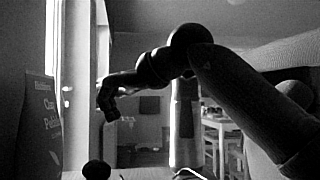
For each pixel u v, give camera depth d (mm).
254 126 285
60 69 1401
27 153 406
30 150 408
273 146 271
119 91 483
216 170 3350
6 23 447
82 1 1584
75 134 1537
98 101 470
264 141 279
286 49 517
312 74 603
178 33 349
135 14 3847
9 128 460
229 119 2660
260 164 650
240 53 6972
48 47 1376
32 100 420
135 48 4937
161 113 4948
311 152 246
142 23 4319
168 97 4985
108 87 425
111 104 473
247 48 5286
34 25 589
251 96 288
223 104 311
